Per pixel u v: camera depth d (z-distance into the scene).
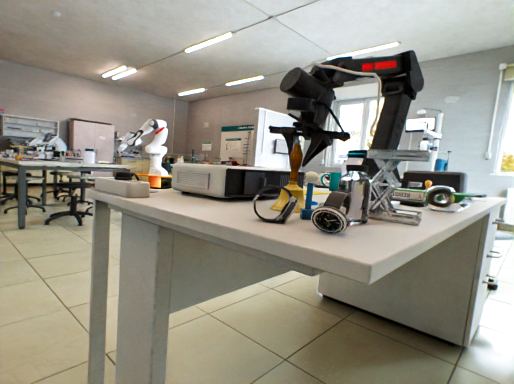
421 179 1.917
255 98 7.546
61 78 6.987
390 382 1.027
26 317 1.300
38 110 6.753
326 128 6.185
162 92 8.366
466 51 4.503
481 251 1.182
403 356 1.179
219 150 8.516
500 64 4.240
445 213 0.705
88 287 1.635
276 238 0.358
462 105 4.621
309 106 0.537
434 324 1.296
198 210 0.535
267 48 4.830
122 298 0.737
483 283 1.290
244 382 0.987
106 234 0.821
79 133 7.037
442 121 4.805
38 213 3.578
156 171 3.219
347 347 1.217
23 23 4.427
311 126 0.590
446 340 1.284
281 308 1.521
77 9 3.909
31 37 4.945
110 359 1.064
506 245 3.316
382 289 1.443
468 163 4.581
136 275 0.685
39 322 1.268
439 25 3.777
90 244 2.438
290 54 5.027
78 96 7.284
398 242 0.375
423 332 1.344
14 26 4.551
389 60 0.701
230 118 8.184
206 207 0.578
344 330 1.346
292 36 4.337
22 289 1.565
